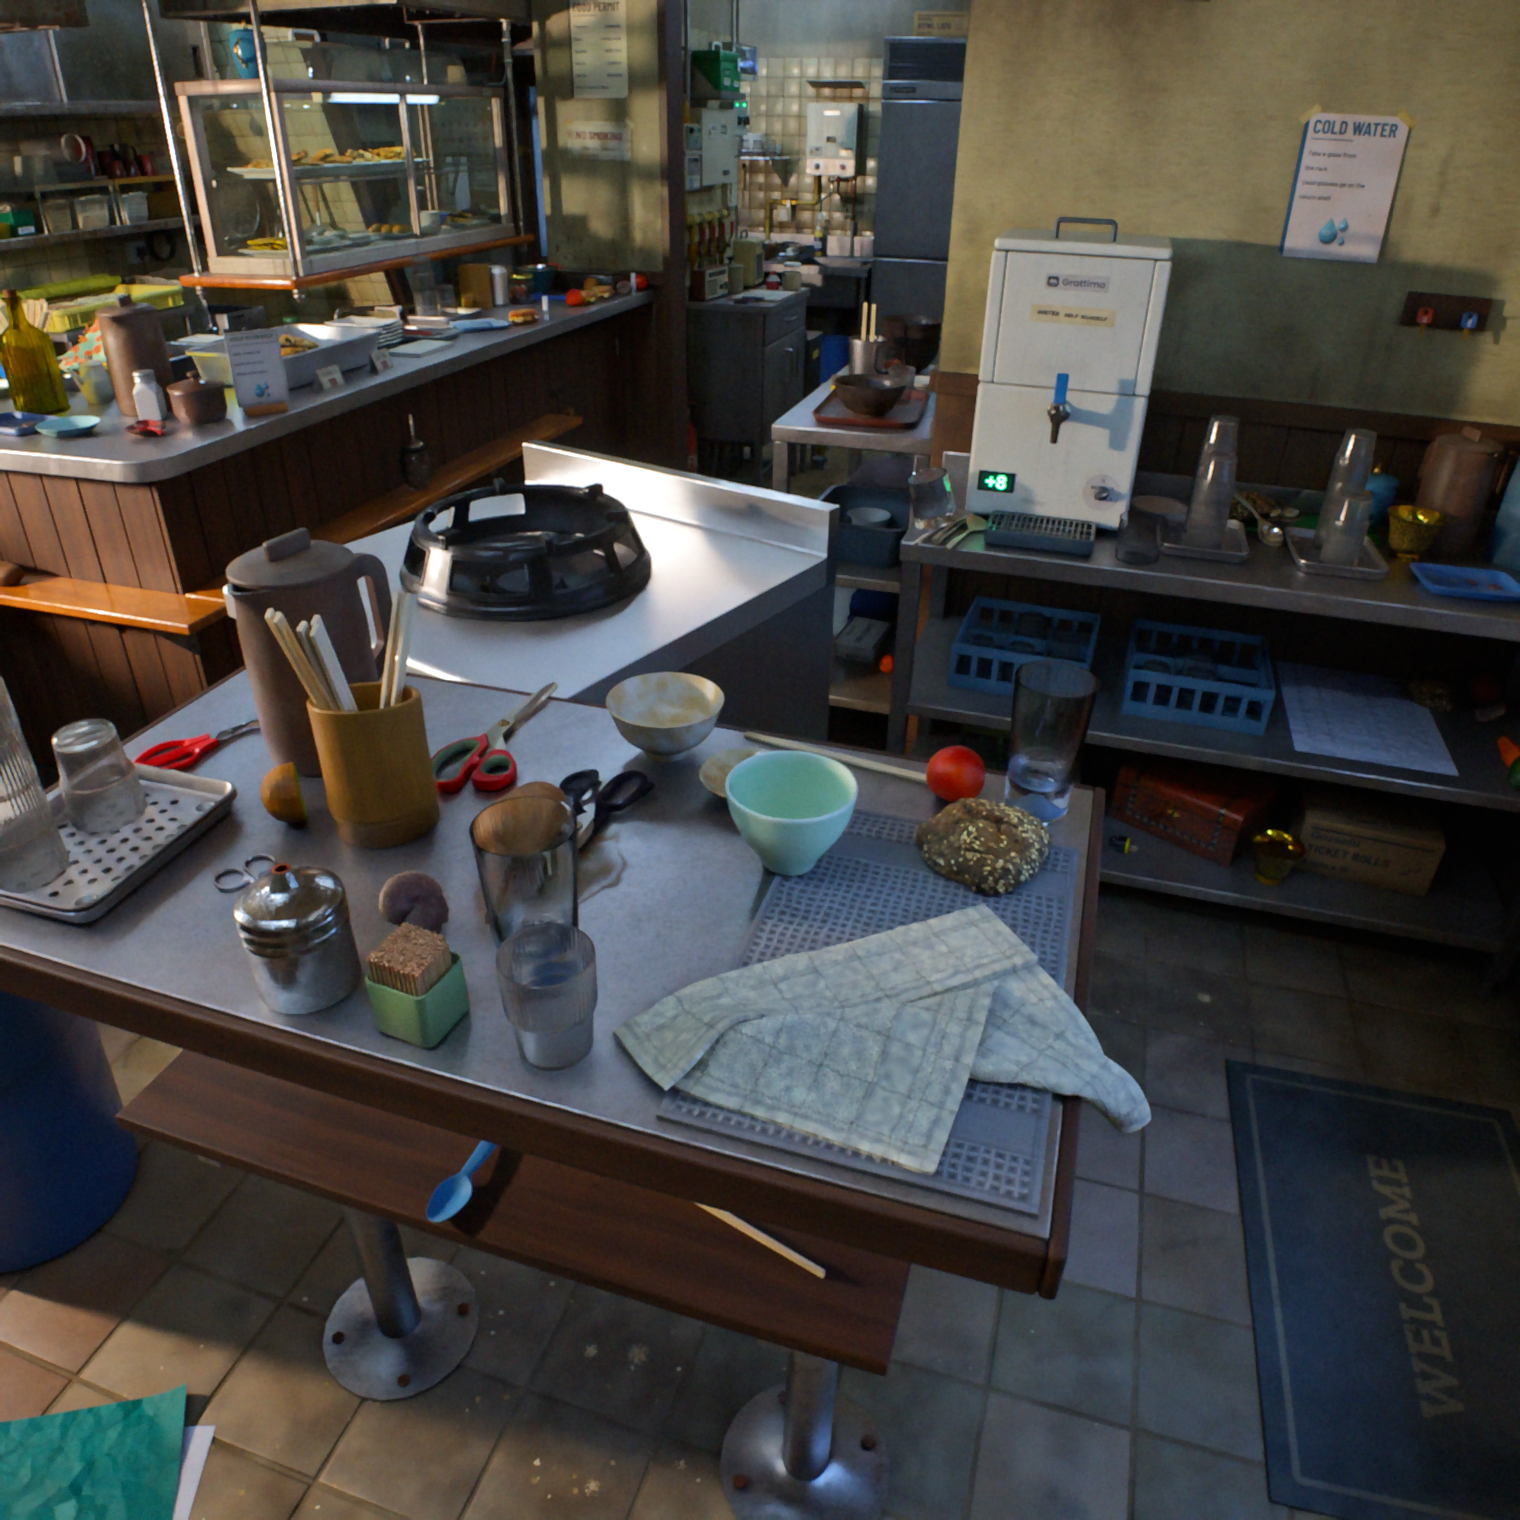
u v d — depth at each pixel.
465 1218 0.985
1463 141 1.866
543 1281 1.594
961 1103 0.724
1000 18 1.997
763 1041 0.739
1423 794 1.971
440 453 3.007
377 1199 1.000
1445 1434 1.389
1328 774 2.010
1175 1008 2.108
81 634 2.358
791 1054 0.740
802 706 1.892
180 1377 1.449
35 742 2.598
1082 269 1.873
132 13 3.865
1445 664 2.314
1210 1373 1.476
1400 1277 1.594
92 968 0.828
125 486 2.112
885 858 0.964
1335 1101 1.895
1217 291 2.110
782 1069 0.736
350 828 0.963
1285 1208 1.704
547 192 3.814
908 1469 1.368
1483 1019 2.078
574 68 3.578
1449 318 1.994
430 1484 1.341
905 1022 0.758
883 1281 0.936
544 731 1.160
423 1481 1.344
